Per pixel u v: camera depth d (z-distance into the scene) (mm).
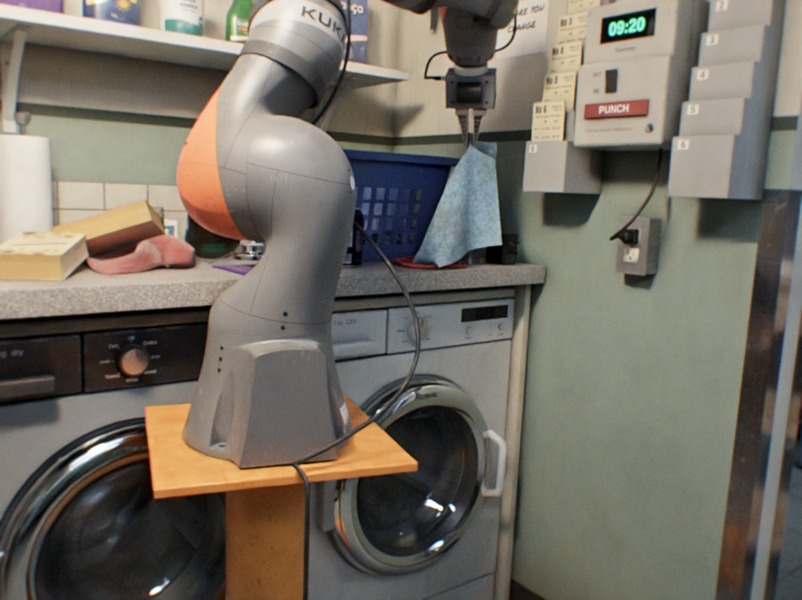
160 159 1723
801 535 2369
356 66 1733
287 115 1025
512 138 1748
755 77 1204
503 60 1757
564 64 1507
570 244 1628
